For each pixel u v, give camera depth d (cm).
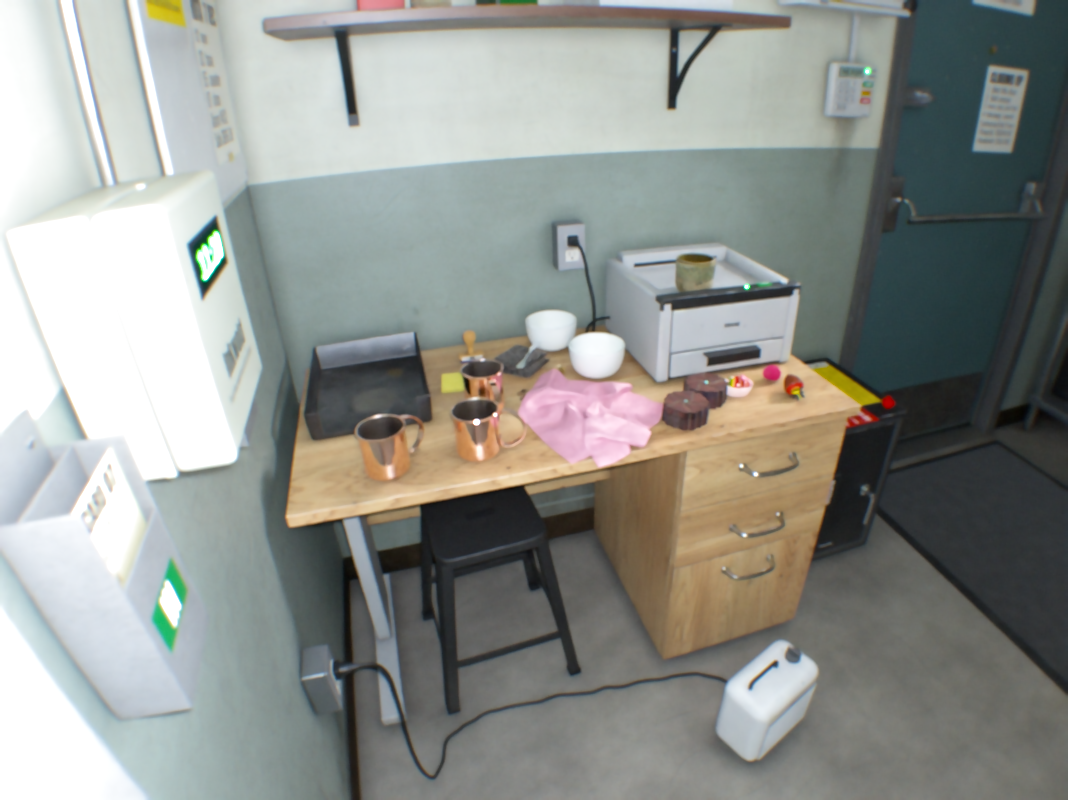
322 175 130.3
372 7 93.5
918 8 157.2
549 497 194.1
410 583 185.9
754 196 164.5
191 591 48.7
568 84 136.5
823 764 131.6
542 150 142.3
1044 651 151.9
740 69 145.9
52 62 45.4
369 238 140.3
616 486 171.4
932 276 208.1
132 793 24.0
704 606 150.4
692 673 155.4
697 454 124.3
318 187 131.3
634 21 112.9
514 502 146.1
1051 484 217.1
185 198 46.3
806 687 129.3
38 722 19.0
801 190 167.8
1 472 33.9
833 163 166.5
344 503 103.8
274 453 117.5
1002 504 208.4
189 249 45.8
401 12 94.8
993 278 218.6
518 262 154.2
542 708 148.2
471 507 144.7
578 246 144.8
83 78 46.9
